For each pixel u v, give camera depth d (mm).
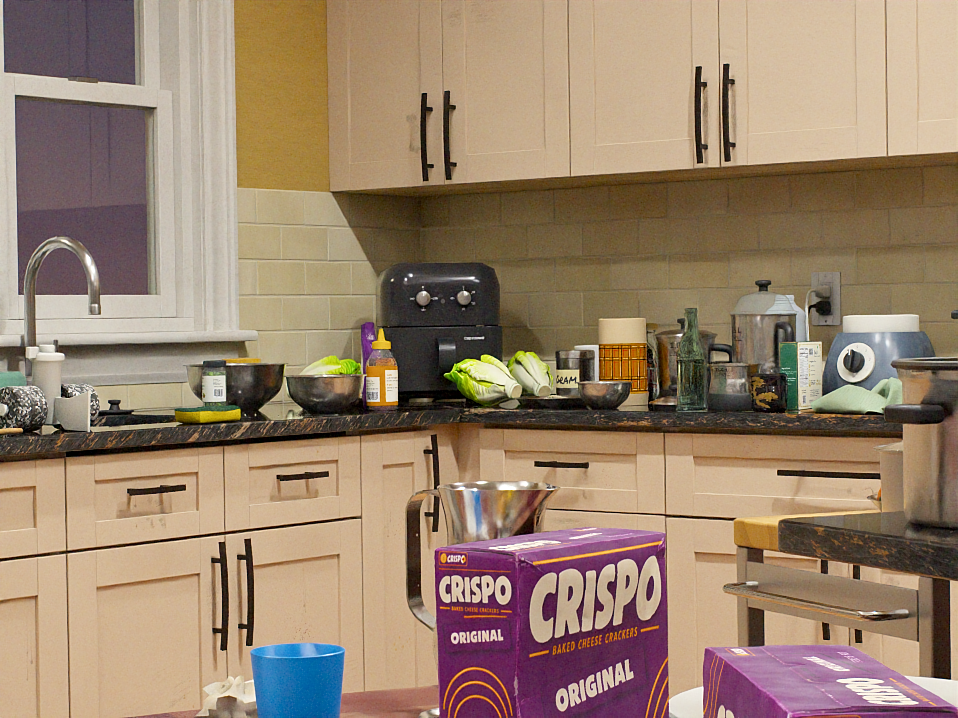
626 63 4713
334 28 5214
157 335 4729
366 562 4416
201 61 4903
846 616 2181
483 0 4947
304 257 5163
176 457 4013
